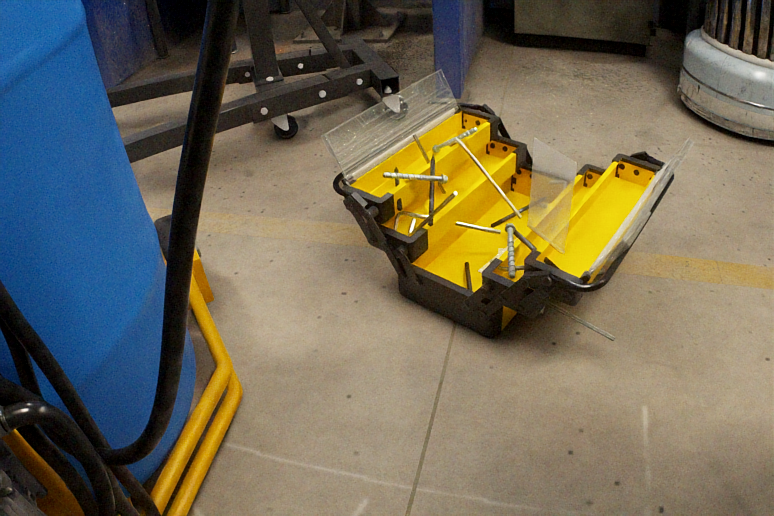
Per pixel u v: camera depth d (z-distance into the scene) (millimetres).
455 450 840
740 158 1425
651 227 1214
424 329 1039
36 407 362
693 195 1298
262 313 1103
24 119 439
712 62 1452
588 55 2053
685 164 1411
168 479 681
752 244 1139
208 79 302
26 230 465
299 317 1087
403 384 946
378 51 2191
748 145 1482
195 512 780
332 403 926
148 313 669
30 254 475
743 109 1438
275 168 1532
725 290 1040
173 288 379
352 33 2360
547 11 1996
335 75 1623
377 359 993
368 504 781
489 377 942
